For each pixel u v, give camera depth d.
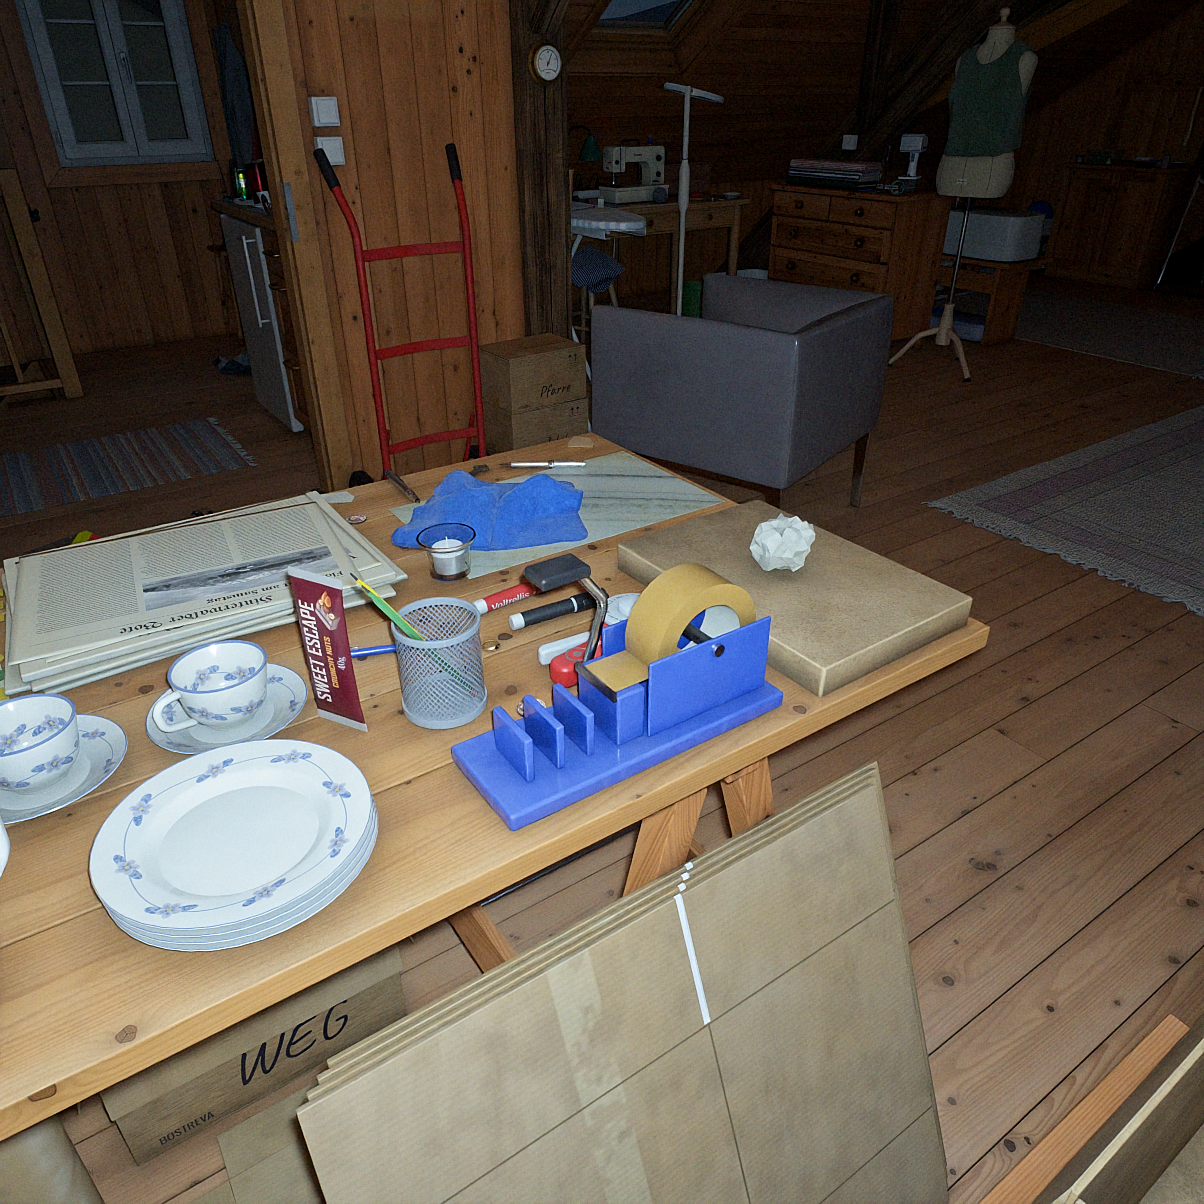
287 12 2.386
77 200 4.773
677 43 4.692
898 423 3.914
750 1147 0.982
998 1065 1.336
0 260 4.694
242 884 0.634
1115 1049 1.357
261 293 3.521
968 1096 1.295
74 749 0.753
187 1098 1.216
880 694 0.907
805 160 4.903
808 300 2.851
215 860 0.654
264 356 3.767
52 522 3.063
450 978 1.473
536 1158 0.841
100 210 4.849
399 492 1.327
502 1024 0.816
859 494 3.098
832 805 1.034
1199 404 4.121
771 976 0.987
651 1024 0.904
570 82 4.489
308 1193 1.183
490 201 2.918
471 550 1.155
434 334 3.000
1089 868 1.672
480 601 1.007
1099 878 1.651
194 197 5.073
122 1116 1.165
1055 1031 1.384
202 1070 1.174
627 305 6.124
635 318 2.573
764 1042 0.986
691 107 5.181
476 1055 0.804
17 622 0.949
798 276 5.078
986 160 4.067
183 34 4.750
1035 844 1.726
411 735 0.824
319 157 2.434
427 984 1.463
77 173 4.711
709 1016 0.943
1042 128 7.019
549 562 0.763
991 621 2.452
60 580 1.032
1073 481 3.307
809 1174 1.032
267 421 3.995
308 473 3.444
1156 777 1.892
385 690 0.886
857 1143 1.072
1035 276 6.972
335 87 2.525
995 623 2.443
